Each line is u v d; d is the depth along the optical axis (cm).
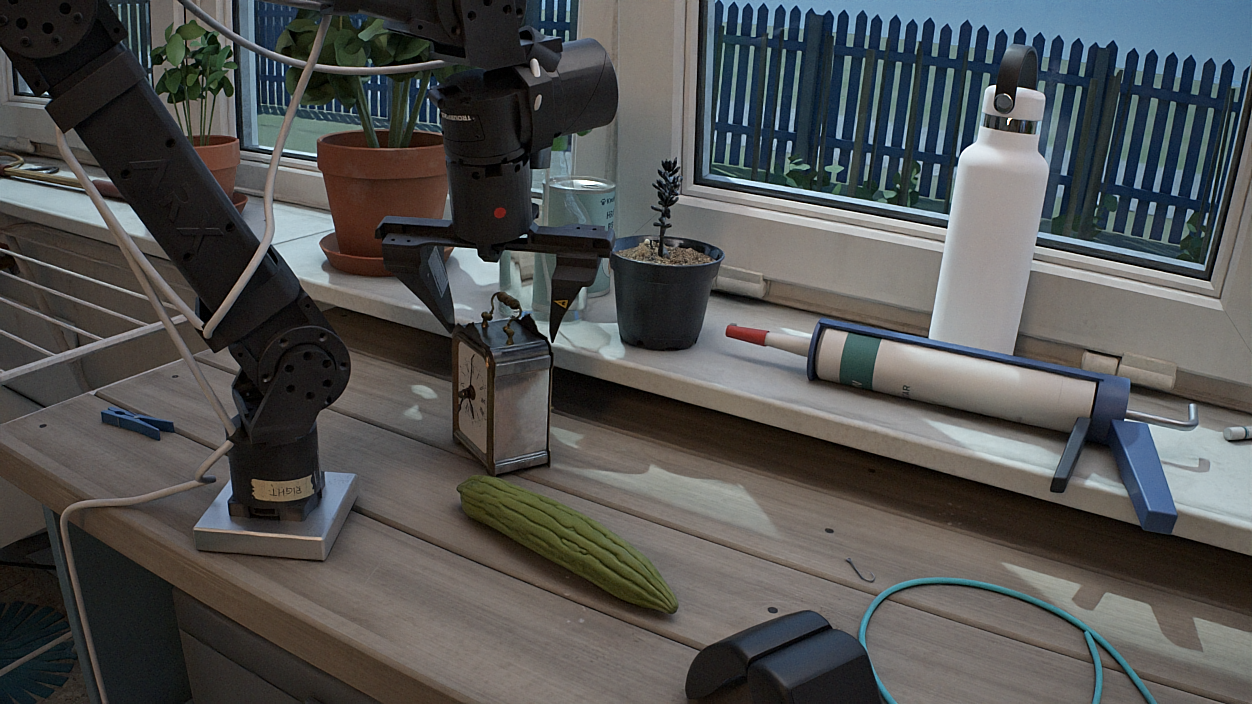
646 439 80.9
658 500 70.8
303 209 125.5
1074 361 83.9
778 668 44.0
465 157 60.5
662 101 92.3
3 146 166.0
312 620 54.6
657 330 80.9
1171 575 63.9
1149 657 54.9
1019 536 68.5
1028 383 69.1
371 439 77.2
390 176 93.3
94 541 82.9
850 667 45.1
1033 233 72.8
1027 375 69.4
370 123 99.1
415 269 66.3
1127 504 61.8
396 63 91.2
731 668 46.1
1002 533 68.8
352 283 95.3
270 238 54.5
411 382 88.7
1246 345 73.4
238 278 54.5
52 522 78.6
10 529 143.1
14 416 162.5
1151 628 57.8
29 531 146.8
